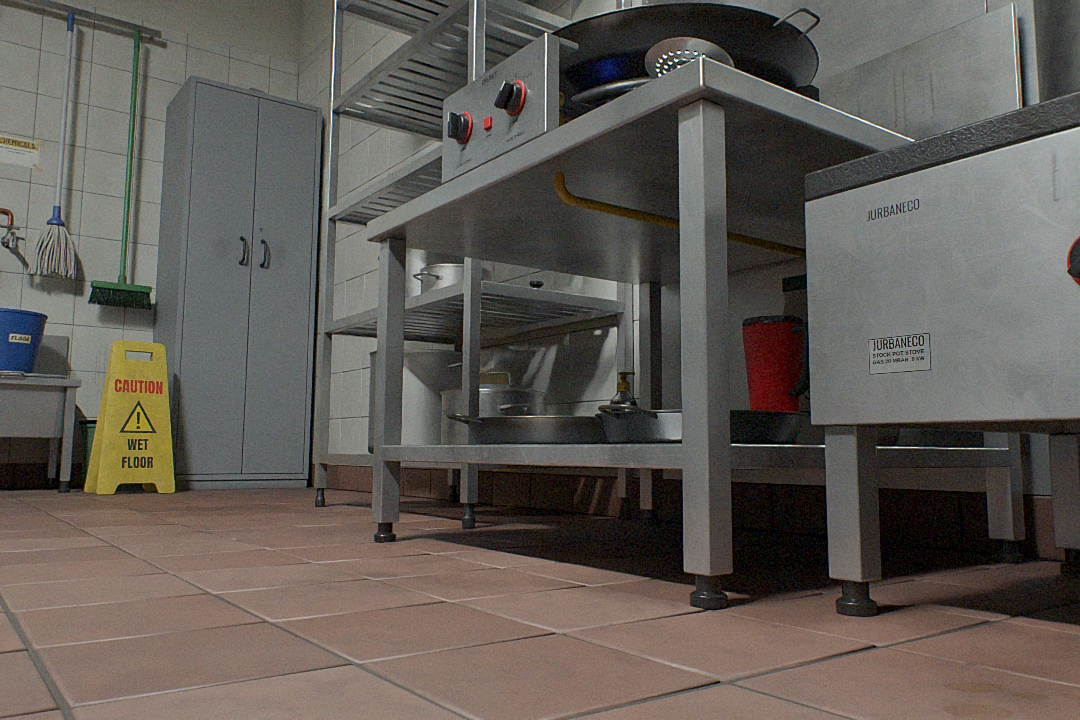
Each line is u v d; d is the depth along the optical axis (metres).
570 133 1.160
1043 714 0.563
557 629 0.819
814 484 1.745
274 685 0.618
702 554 0.939
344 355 3.739
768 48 1.371
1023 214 0.776
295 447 3.859
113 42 3.976
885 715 0.559
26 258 3.690
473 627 0.826
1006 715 0.560
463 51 2.334
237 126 3.831
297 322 3.916
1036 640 0.791
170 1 4.146
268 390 3.809
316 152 4.044
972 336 0.806
